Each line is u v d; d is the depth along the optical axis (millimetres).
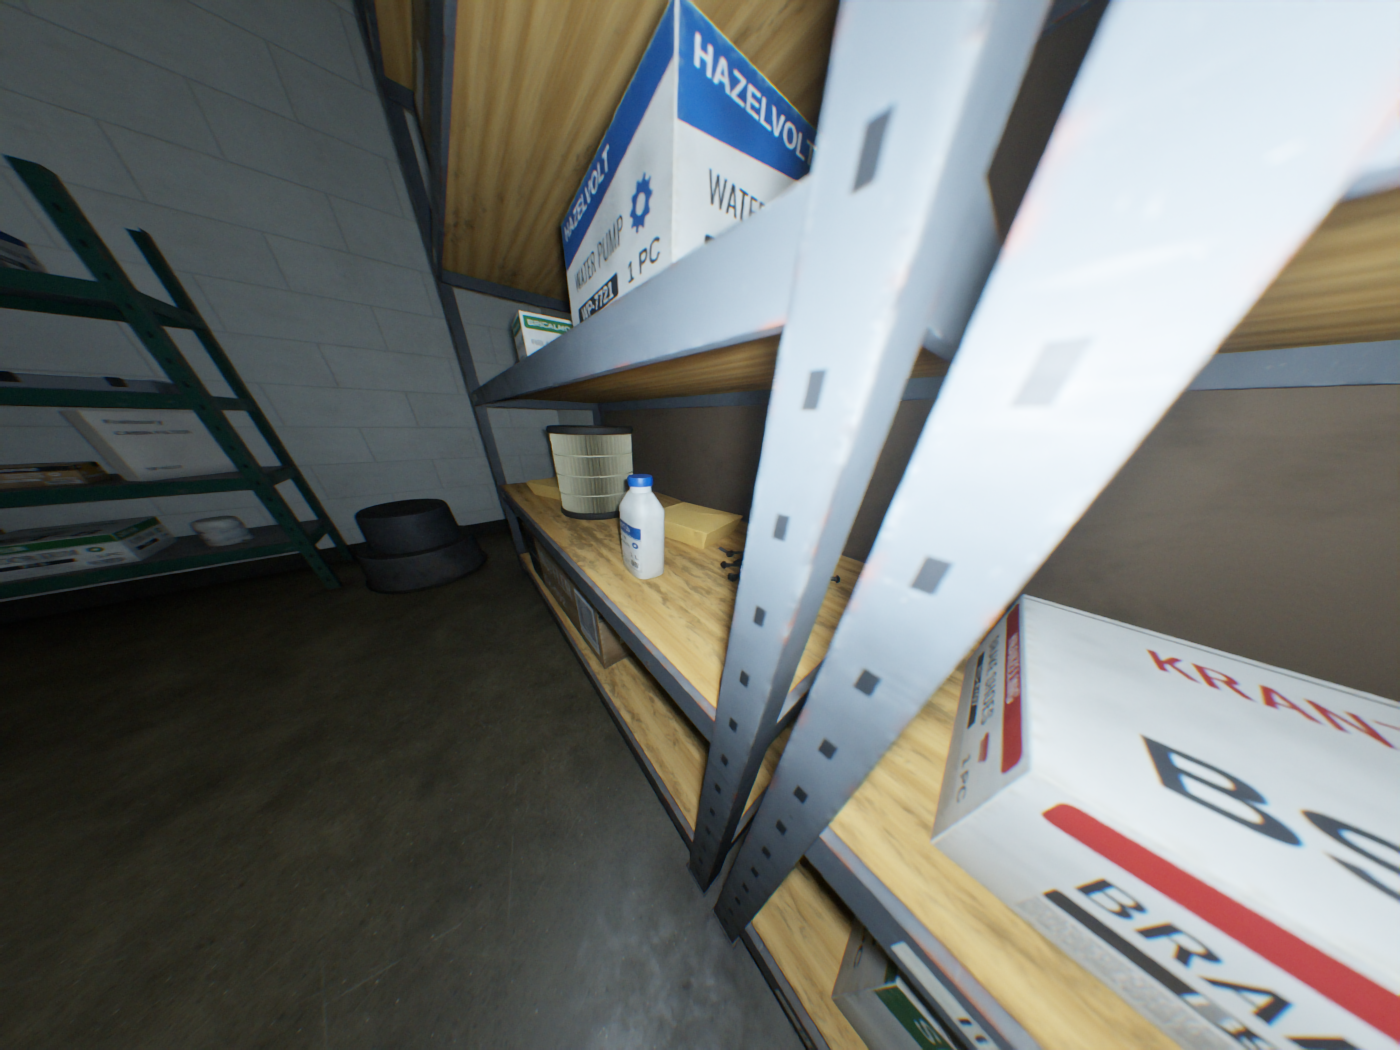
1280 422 245
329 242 1026
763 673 174
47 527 869
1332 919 90
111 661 804
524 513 775
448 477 1513
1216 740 142
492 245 676
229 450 881
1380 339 204
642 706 595
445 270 794
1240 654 287
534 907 414
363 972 363
